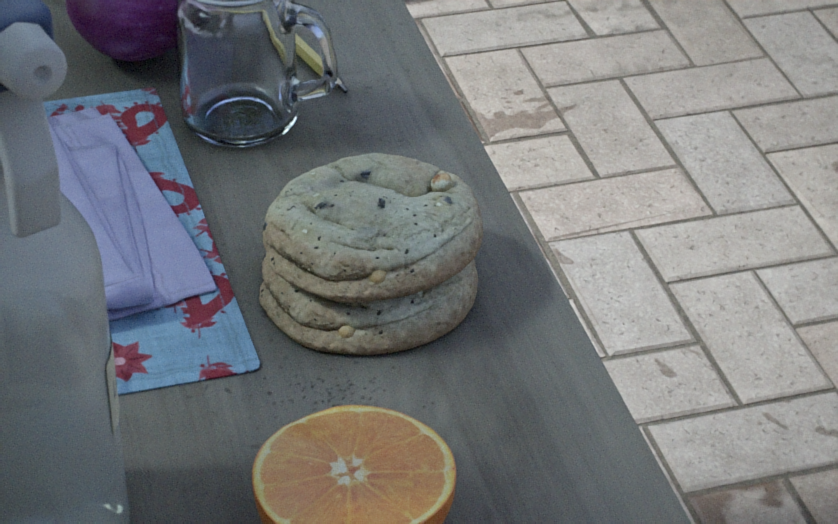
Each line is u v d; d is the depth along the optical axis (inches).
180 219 32.56
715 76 98.25
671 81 97.79
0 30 19.73
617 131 93.90
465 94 96.61
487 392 29.03
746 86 97.50
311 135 34.85
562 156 92.01
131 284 29.92
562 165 91.36
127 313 30.28
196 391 28.95
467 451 27.93
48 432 23.61
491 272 31.52
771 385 78.17
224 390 28.98
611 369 78.89
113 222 32.03
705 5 104.49
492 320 30.47
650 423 76.38
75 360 23.35
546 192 89.44
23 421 23.33
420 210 29.73
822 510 72.26
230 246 32.01
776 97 96.67
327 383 29.15
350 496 25.32
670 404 77.13
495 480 27.44
